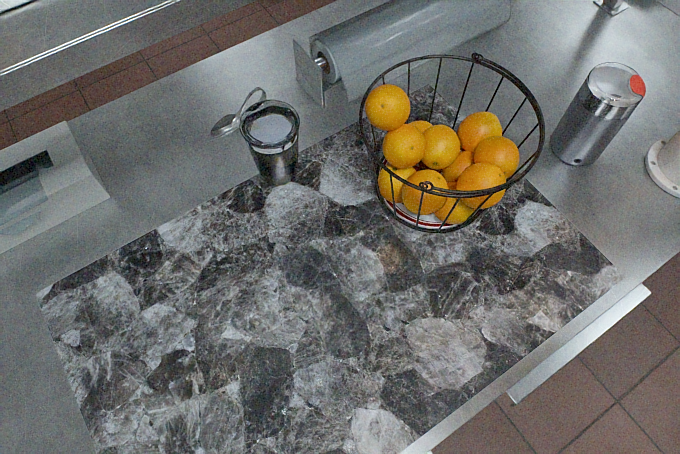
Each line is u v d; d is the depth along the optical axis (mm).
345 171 814
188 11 439
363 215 773
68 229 766
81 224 771
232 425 624
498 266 729
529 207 778
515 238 751
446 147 707
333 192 794
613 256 737
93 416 630
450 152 710
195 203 788
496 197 651
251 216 774
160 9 421
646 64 934
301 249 745
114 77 2024
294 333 682
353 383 649
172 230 762
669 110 877
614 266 727
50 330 686
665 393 1398
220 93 903
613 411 1376
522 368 658
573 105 752
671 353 1454
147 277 724
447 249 743
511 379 651
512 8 1014
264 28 2160
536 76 919
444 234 756
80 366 661
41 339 681
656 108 880
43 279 725
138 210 782
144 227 767
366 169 816
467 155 740
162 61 2066
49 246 752
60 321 692
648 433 1346
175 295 710
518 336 678
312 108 883
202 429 622
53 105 1953
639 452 1323
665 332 1485
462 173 672
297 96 897
